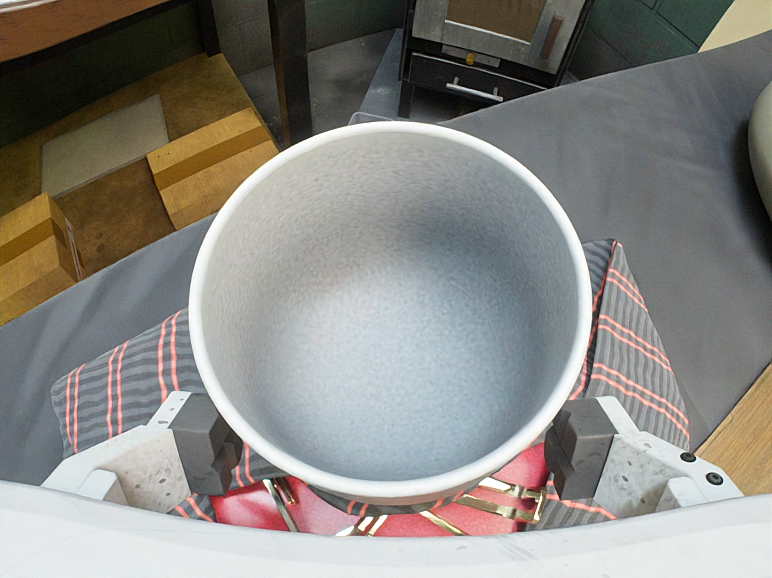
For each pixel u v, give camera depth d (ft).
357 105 4.287
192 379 0.606
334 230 0.438
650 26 3.582
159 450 0.272
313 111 4.215
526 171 0.302
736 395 0.755
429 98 4.392
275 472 0.535
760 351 0.802
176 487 0.287
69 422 0.576
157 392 0.586
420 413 0.452
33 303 2.357
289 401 0.433
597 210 0.911
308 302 0.473
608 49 4.195
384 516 0.533
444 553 0.165
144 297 0.754
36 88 3.090
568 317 0.288
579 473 0.290
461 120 0.985
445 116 4.296
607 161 0.977
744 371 0.779
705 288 0.856
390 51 4.693
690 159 1.025
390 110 4.273
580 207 0.909
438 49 3.427
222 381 0.268
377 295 0.495
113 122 3.299
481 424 0.426
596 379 0.641
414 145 0.336
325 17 4.309
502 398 0.428
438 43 3.374
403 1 4.603
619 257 0.768
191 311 0.271
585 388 0.650
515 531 0.626
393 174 0.375
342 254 0.471
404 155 0.349
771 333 0.823
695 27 3.193
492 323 0.462
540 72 3.355
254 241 0.351
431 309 0.490
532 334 0.403
